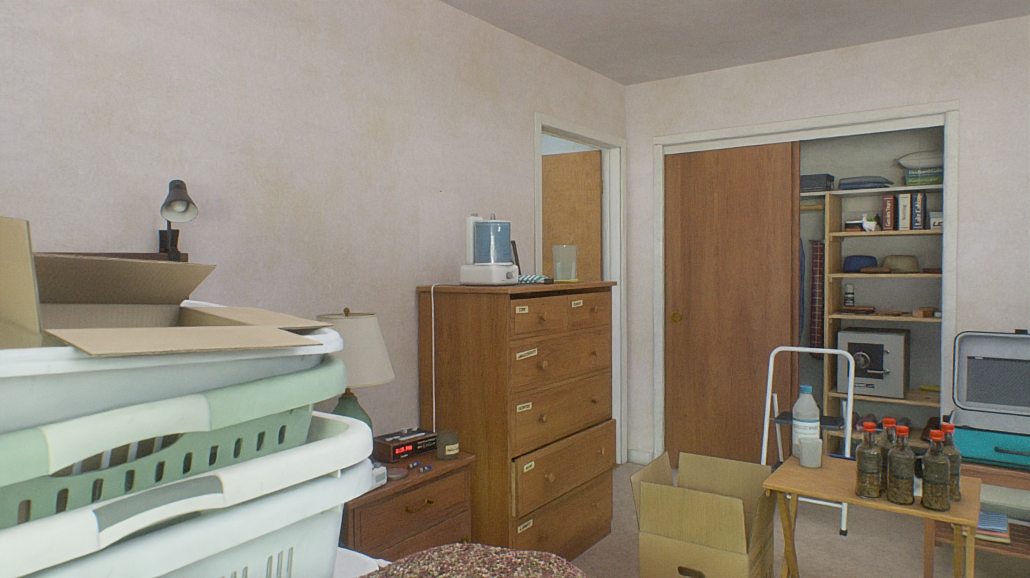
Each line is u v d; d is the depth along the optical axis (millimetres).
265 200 2210
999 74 3180
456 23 2970
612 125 4176
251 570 919
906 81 3403
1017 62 3139
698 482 2496
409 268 2754
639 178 4278
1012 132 3158
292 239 2296
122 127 1847
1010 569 2830
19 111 1653
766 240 3842
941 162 3690
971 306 3274
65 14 1731
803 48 3573
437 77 2875
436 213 2881
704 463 2489
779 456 3703
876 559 2934
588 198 4337
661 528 2195
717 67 3915
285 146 2269
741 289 3934
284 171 2267
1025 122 3129
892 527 3280
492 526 2587
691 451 4146
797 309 3798
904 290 4065
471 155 3067
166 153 1945
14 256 772
